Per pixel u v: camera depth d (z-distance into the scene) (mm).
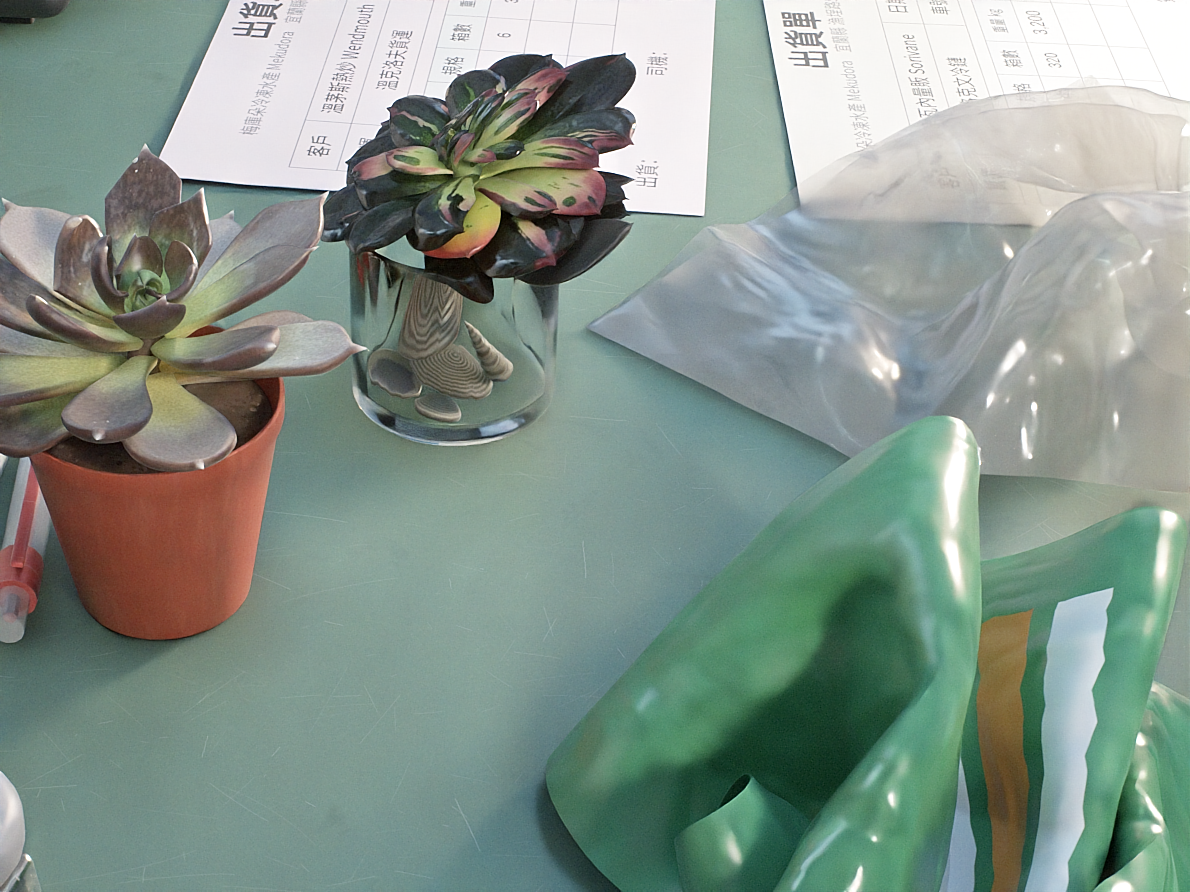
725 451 564
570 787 457
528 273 531
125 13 734
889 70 720
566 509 545
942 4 758
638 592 522
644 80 708
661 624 514
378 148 564
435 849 459
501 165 543
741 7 751
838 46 731
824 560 433
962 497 433
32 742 477
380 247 526
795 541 439
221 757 476
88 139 671
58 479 472
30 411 471
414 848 459
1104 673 422
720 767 446
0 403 456
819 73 716
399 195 542
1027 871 405
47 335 472
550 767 467
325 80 701
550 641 509
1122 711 417
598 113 545
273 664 499
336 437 563
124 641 503
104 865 451
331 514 540
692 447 565
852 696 439
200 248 479
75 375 473
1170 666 509
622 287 619
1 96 690
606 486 552
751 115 694
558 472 556
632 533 539
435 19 735
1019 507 551
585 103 550
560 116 551
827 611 438
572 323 605
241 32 724
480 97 548
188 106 684
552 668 502
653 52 722
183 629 502
